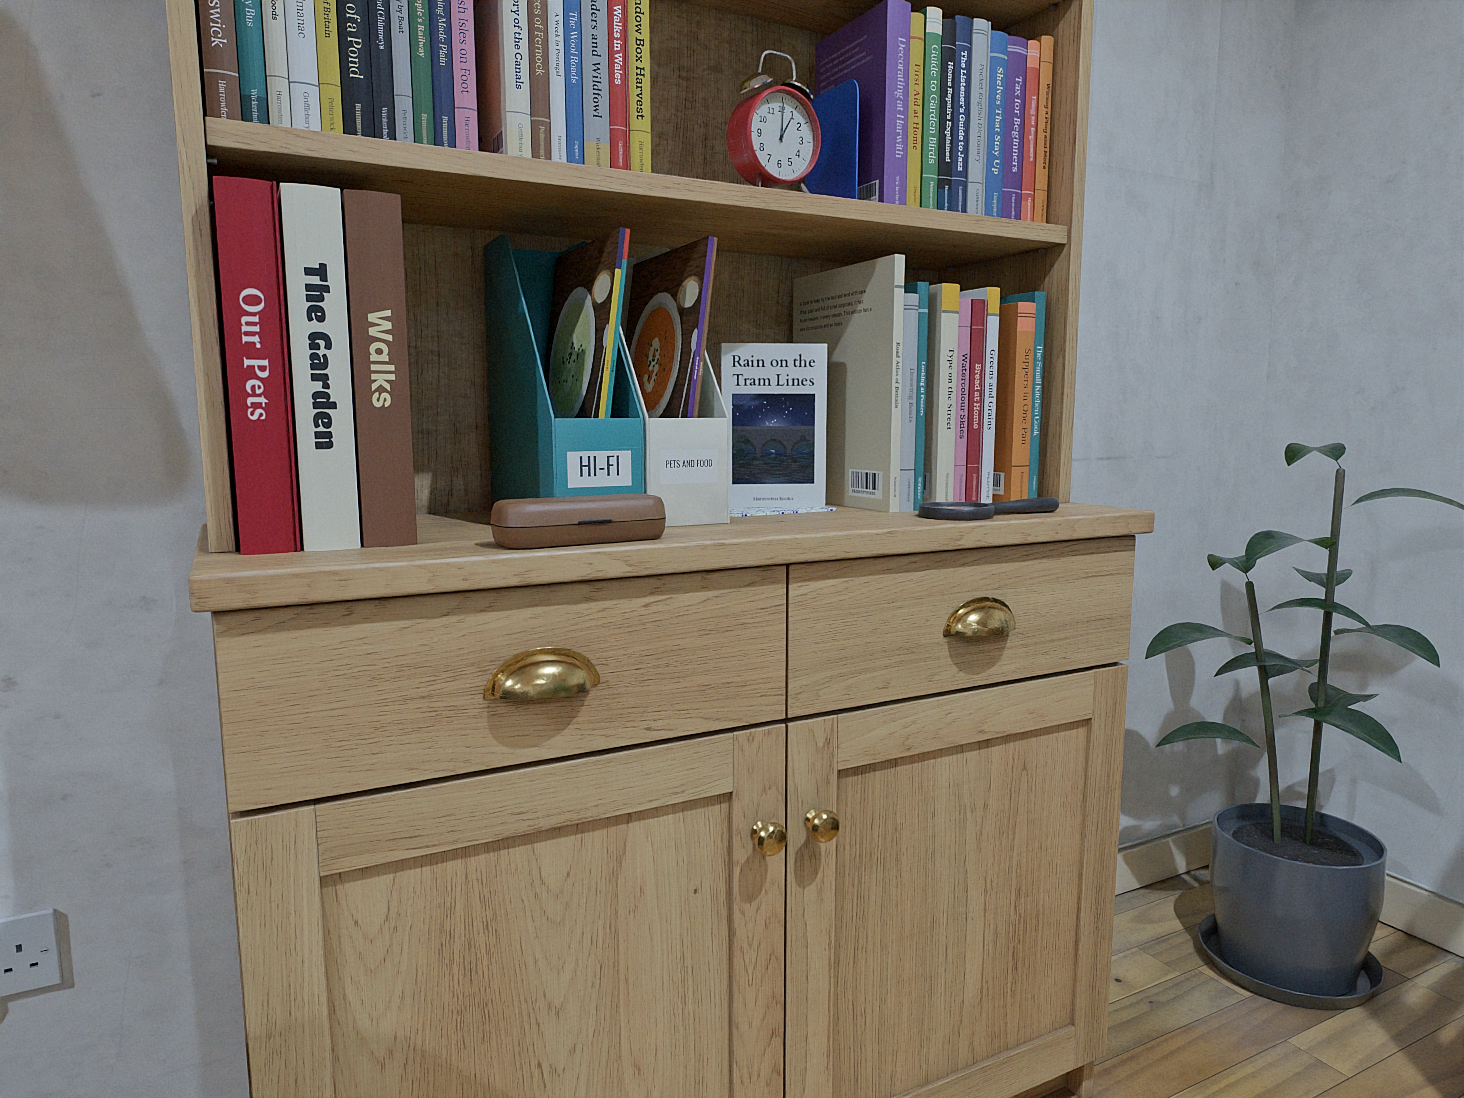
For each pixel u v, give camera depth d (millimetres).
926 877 1086
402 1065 826
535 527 813
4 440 954
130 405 1000
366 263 801
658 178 946
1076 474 1658
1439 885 1655
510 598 811
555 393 1088
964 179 1167
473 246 1113
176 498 1030
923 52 1119
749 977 978
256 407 776
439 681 792
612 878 899
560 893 876
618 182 928
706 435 996
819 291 1237
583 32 930
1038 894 1177
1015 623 1069
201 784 1076
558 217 1045
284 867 753
